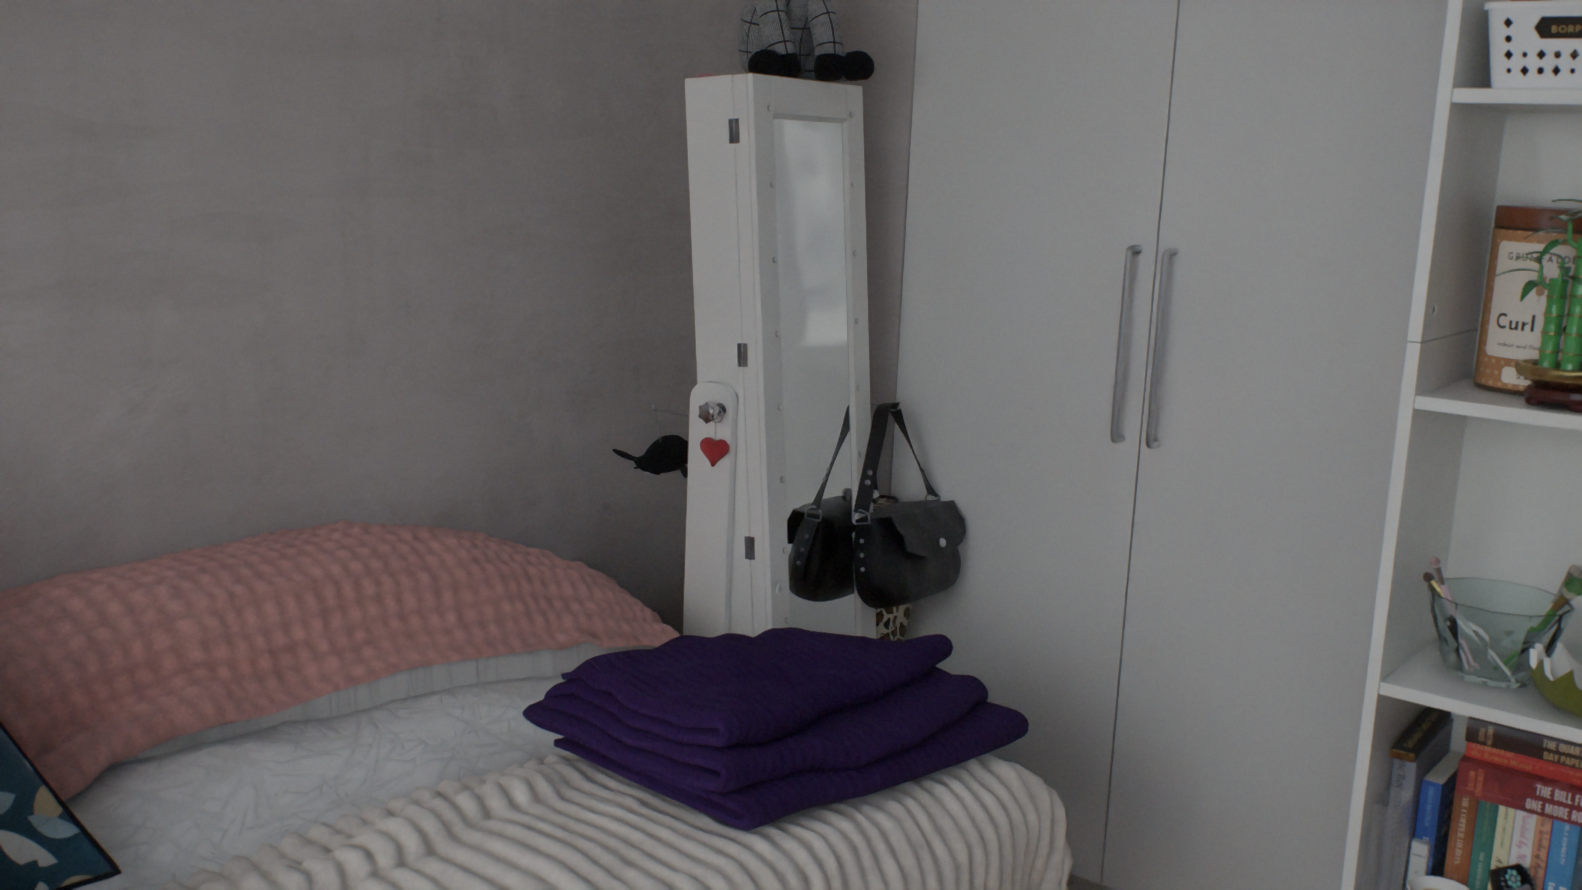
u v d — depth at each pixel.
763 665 1.858
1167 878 2.629
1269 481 2.427
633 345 2.719
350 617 1.863
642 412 2.764
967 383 2.754
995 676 2.796
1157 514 2.555
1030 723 2.762
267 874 1.500
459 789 1.716
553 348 2.567
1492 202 1.927
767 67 2.380
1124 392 2.564
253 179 2.080
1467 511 2.003
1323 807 2.440
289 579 1.821
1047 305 2.634
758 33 2.471
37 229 1.861
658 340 2.769
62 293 1.897
